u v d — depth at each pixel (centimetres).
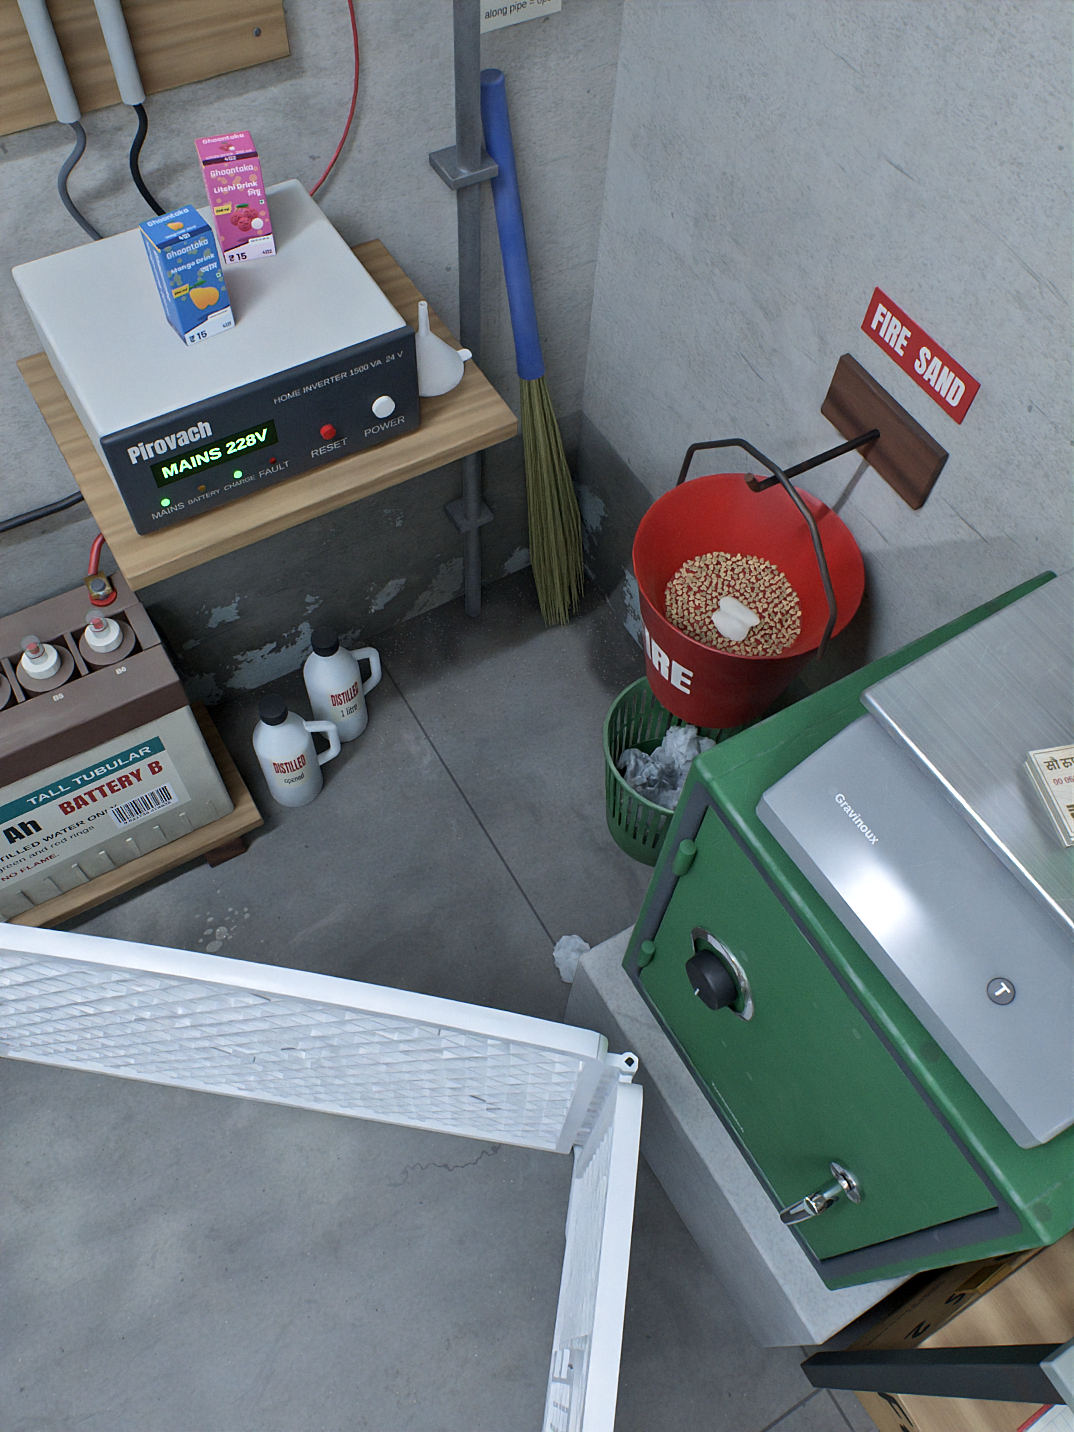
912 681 83.7
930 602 123.6
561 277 153.6
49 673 135.9
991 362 101.6
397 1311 146.2
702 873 101.5
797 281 120.0
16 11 93.7
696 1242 150.6
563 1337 137.6
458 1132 155.0
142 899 172.4
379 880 175.4
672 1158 141.7
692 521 133.3
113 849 160.8
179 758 151.5
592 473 185.4
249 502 111.9
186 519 110.6
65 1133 155.4
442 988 167.4
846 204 108.9
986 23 87.5
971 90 91.2
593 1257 113.9
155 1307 145.4
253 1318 145.2
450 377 120.0
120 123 107.0
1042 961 76.0
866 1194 100.2
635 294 149.7
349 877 175.5
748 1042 110.4
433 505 178.1
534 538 176.5
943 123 95.0
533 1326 146.0
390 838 179.0
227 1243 149.4
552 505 174.7
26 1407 139.5
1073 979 75.0
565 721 190.8
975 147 93.2
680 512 131.6
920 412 112.3
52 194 108.9
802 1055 99.3
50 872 156.8
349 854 177.4
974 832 80.0
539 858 178.3
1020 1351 88.8
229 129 113.0
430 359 118.3
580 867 177.8
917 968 79.0
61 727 133.6
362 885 174.9
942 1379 101.5
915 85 95.8
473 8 110.7
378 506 171.2
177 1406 140.1
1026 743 81.4
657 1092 133.7
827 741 85.0
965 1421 115.5
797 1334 125.3
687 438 153.9
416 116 122.9
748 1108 119.5
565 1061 113.6
